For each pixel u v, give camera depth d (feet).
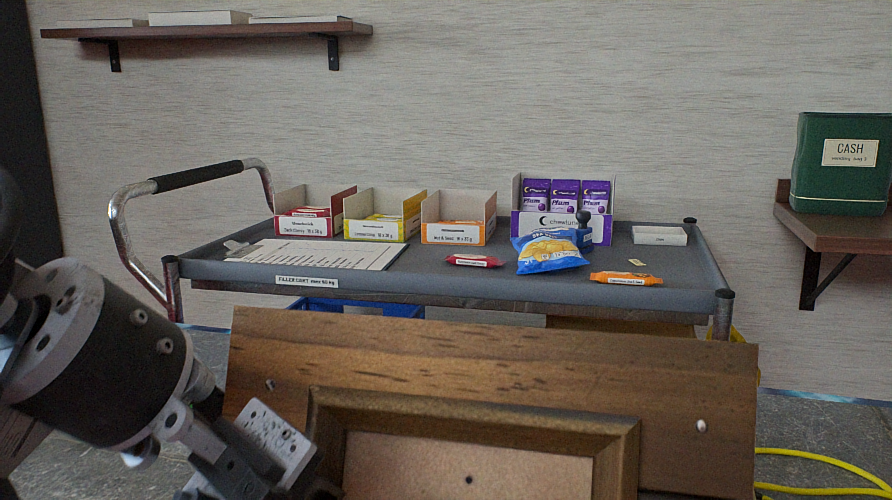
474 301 3.583
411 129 5.366
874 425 2.521
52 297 0.814
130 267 3.866
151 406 0.853
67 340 0.761
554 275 3.784
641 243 4.472
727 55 4.720
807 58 4.611
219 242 4.334
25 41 5.879
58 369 0.762
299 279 3.728
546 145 5.154
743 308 5.110
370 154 5.495
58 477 2.220
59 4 5.812
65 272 0.834
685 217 5.047
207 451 0.846
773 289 5.027
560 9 4.898
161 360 0.861
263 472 0.812
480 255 3.992
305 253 4.220
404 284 3.595
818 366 5.086
